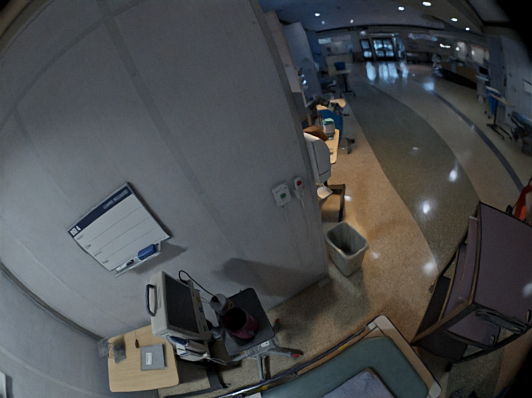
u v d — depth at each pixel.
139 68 0.555
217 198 0.968
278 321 1.571
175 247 1.021
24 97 0.341
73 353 0.779
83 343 0.950
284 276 1.538
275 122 0.876
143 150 0.725
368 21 7.621
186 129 0.753
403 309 1.233
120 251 0.889
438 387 0.370
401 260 1.570
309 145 0.972
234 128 0.826
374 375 0.591
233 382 1.283
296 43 4.324
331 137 1.980
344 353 0.785
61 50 0.345
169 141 0.749
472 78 3.328
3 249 0.511
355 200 2.392
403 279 1.428
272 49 0.687
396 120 3.525
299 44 4.317
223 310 0.914
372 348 0.728
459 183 1.757
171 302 0.674
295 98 0.833
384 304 1.358
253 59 0.691
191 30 0.546
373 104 4.559
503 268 0.319
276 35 2.603
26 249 0.618
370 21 7.590
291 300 1.766
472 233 0.608
